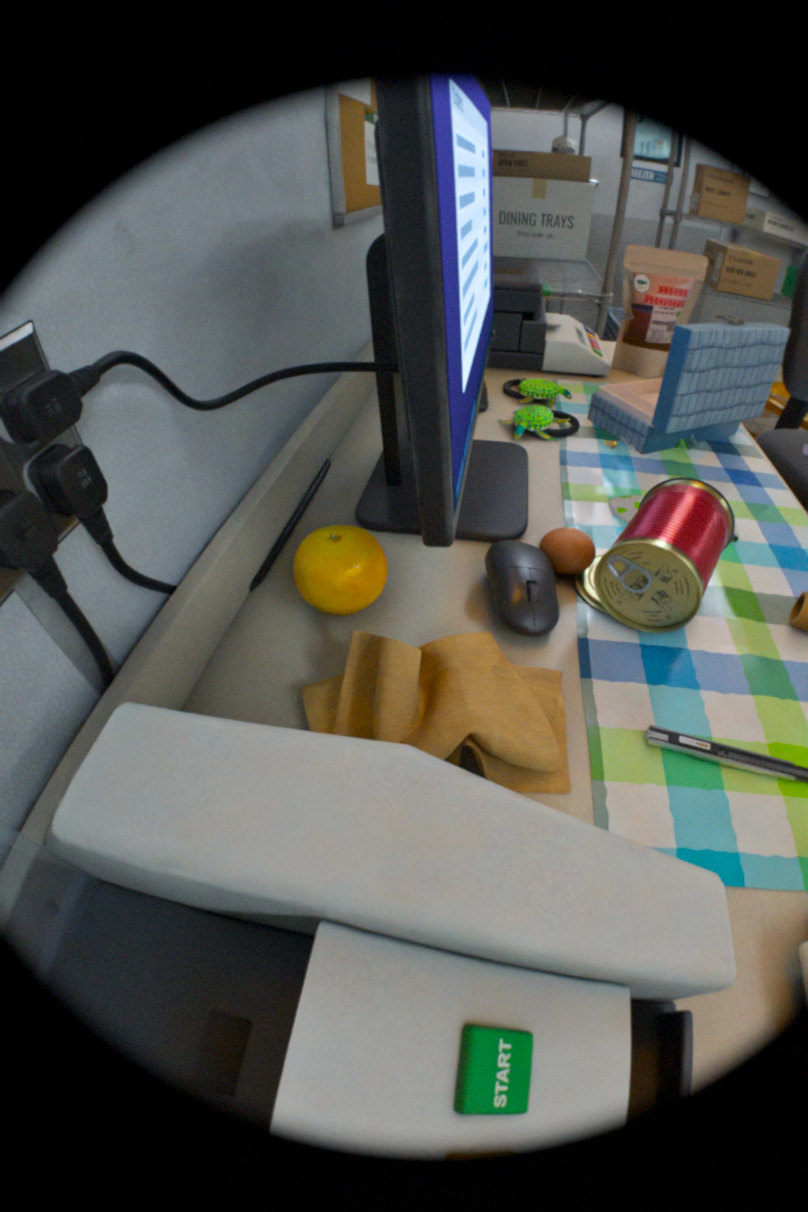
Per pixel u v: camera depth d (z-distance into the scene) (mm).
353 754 124
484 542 486
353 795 117
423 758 128
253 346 450
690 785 305
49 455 230
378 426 673
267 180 410
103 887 147
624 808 295
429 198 179
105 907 143
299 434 526
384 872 104
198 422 382
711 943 150
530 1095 107
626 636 396
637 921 137
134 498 320
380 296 397
